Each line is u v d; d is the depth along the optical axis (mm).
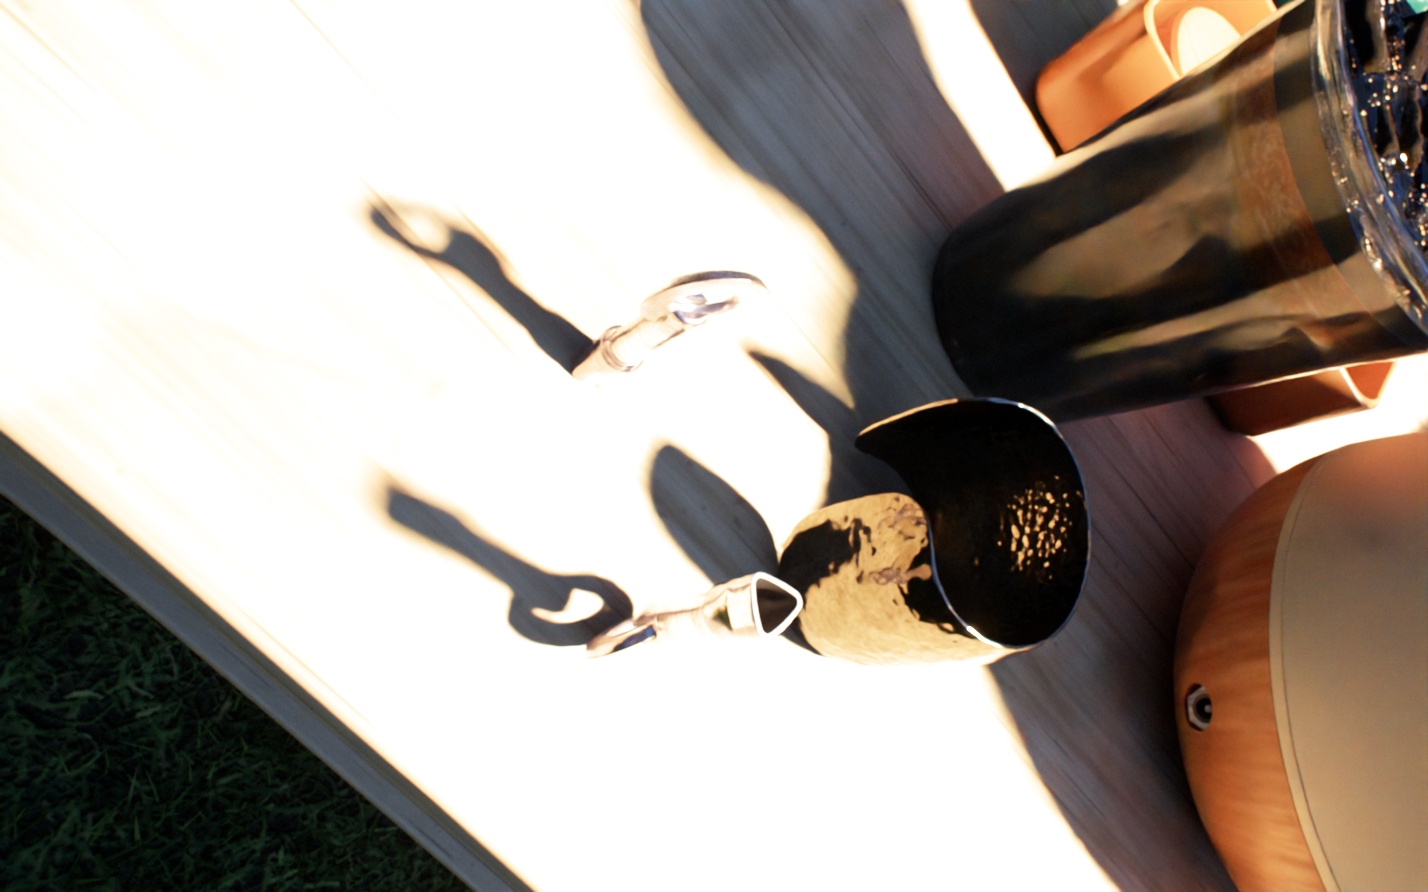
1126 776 287
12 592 645
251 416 177
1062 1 362
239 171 186
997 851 253
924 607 196
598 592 207
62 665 650
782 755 224
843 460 254
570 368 215
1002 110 327
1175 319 230
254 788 694
